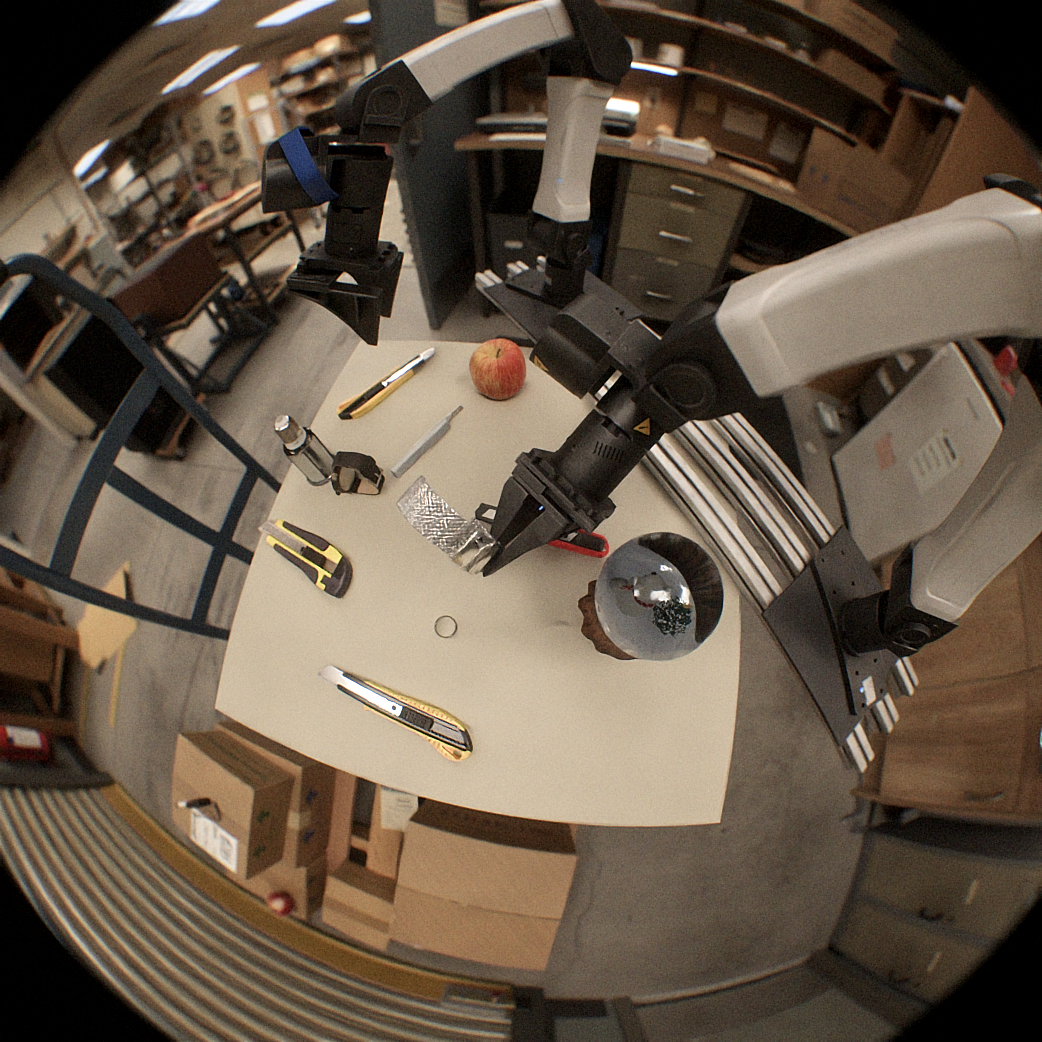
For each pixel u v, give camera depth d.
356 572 0.372
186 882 0.455
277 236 1.419
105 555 1.100
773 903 0.629
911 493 0.829
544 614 0.359
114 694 0.830
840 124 0.585
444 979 0.532
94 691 0.806
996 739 0.297
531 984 0.546
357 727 0.306
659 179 0.878
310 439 0.371
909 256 0.066
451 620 0.355
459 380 0.485
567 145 0.269
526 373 0.491
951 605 0.153
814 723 0.914
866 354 0.113
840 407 1.450
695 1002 0.419
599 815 0.277
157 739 0.798
